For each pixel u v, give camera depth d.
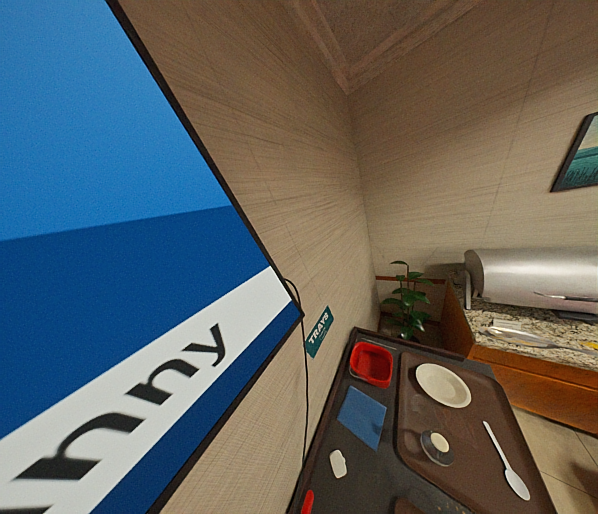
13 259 0.088
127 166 0.124
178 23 0.218
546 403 0.782
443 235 1.044
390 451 0.465
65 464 0.101
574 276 0.585
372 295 1.416
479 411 0.491
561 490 0.696
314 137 0.538
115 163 0.119
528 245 0.876
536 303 0.698
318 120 0.564
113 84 0.118
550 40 0.526
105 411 0.114
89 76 0.109
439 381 0.584
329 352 0.631
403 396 0.570
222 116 0.269
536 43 0.539
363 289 1.127
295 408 0.438
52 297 0.097
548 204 0.750
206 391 0.171
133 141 0.127
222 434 0.266
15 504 0.088
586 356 0.571
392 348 0.752
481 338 0.719
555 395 0.725
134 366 0.126
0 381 0.085
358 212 1.023
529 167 0.708
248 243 0.218
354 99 0.835
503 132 0.682
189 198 0.159
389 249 1.297
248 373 0.217
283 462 0.395
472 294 0.888
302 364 0.469
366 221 1.224
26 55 0.091
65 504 0.101
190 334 0.159
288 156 0.419
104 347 0.114
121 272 0.121
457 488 0.384
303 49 0.484
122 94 0.122
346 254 0.815
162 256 0.141
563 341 0.630
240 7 0.300
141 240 0.130
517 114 0.640
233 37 0.287
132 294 0.126
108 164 0.116
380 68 0.720
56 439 0.098
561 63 0.540
